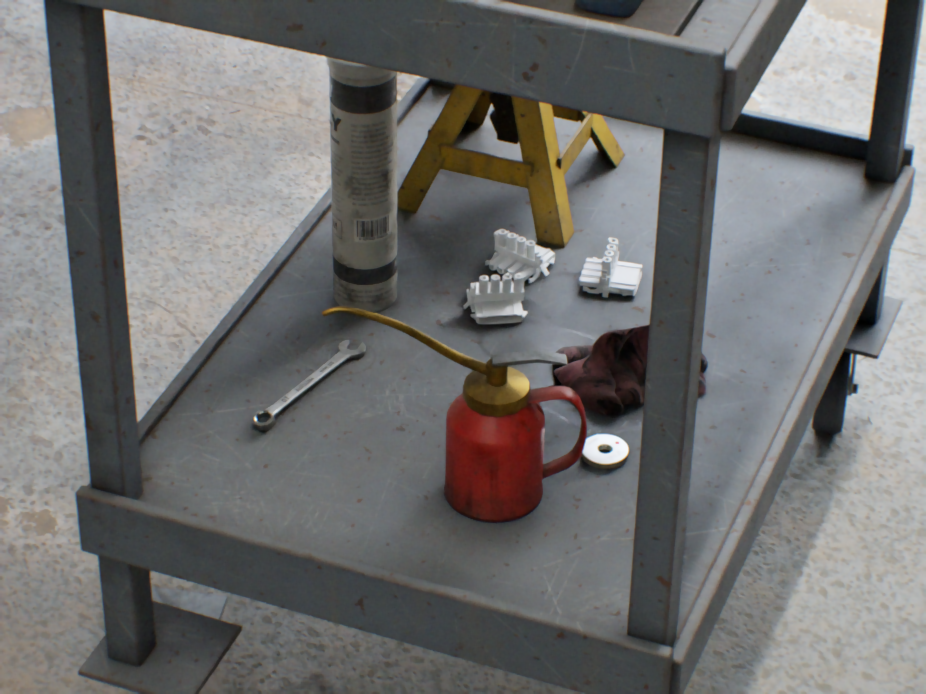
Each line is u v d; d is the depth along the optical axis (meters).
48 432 2.505
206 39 3.139
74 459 2.471
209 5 1.620
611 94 1.543
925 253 2.781
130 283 2.713
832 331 2.144
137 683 2.031
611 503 1.967
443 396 2.074
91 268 1.811
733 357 2.123
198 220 2.813
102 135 1.752
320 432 2.033
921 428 2.529
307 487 1.978
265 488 1.976
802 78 3.083
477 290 2.168
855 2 3.240
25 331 2.641
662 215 1.597
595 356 2.077
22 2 3.210
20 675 2.227
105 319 1.835
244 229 2.800
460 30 1.558
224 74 3.071
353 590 1.881
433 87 2.472
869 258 2.234
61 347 2.619
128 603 2.006
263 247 2.772
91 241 1.796
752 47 1.545
